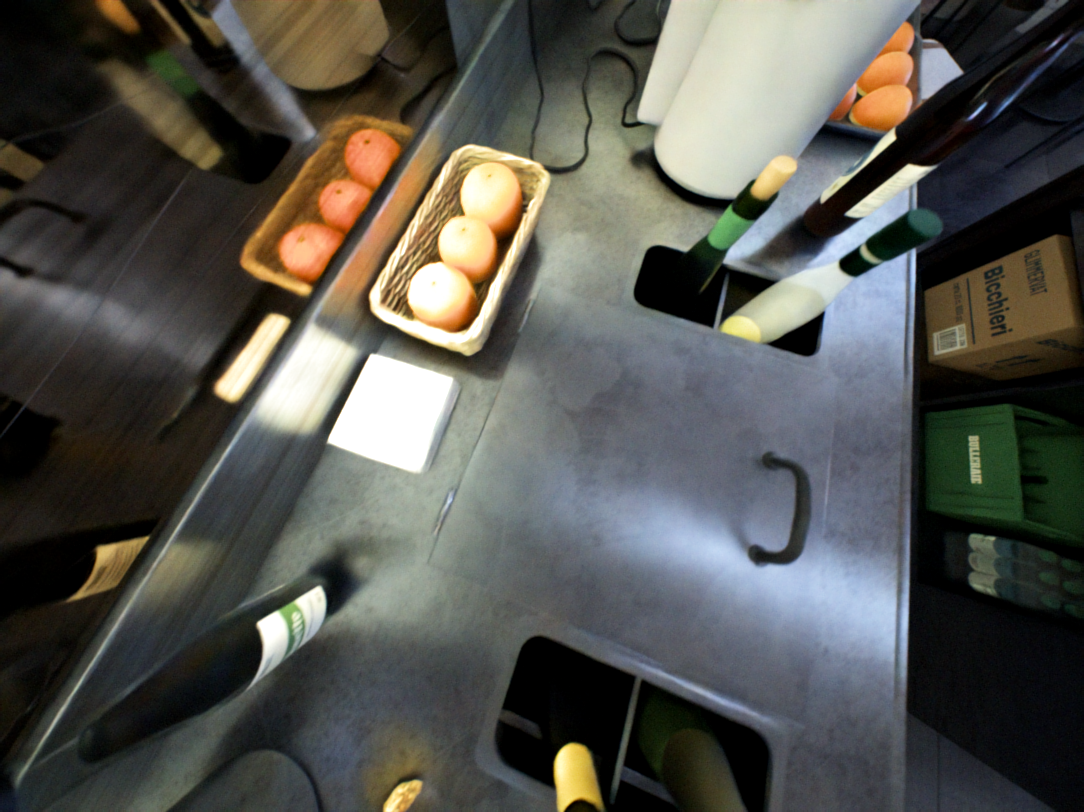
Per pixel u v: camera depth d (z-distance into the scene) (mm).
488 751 243
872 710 249
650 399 311
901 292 357
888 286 360
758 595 262
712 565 269
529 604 261
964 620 833
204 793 208
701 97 321
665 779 239
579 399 312
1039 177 1577
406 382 307
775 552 251
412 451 287
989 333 1023
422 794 237
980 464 936
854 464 303
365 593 275
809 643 252
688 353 325
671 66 333
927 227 216
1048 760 654
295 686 257
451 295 279
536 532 277
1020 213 1005
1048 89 1687
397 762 242
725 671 247
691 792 218
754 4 253
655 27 500
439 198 328
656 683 254
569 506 283
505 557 272
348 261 258
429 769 241
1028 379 1118
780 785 235
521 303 357
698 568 268
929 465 1054
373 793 237
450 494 286
